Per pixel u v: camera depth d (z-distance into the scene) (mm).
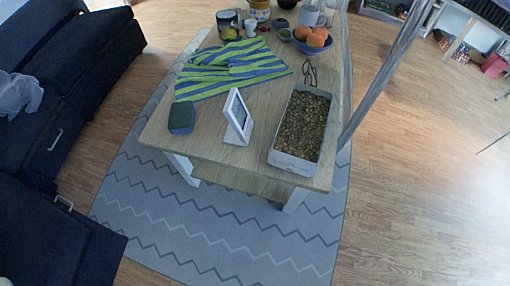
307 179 497
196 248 868
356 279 776
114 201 970
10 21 724
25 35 867
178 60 1364
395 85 1202
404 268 767
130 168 1039
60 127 941
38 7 854
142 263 847
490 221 780
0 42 716
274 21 731
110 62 1145
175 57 1391
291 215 904
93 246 628
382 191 921
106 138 1137
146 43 1402
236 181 825
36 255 456
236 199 946
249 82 628
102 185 1009
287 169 501
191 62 688
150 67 1368
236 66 627
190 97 617
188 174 828
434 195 887
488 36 1182
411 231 830
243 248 860
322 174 499
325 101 532
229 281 808
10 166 681
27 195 557
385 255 802
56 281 465
